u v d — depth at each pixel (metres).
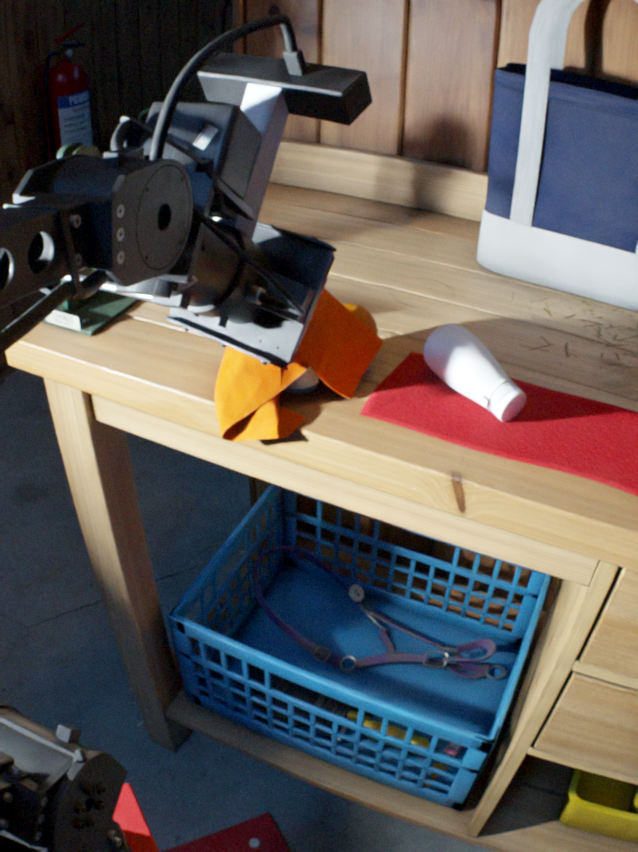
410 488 0.570
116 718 1.285
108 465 0.827
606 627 0.606
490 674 1.198
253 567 1.225
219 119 0.397
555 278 0.797
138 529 0.926
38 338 0.703
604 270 0.762
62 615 1.482
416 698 1.162
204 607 1.119
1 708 0.392
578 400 0.628
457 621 1.279
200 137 0.399
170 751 1.235
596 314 0.763
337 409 0.612
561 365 0.675
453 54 0.868
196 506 1.775
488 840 0.947
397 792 1.024
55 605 1.503
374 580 1.389
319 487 0.674
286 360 0.485
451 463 0.558
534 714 0.722
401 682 1.189
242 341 0.503
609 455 0.566
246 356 0.598
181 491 1.817
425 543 1.382
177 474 1.868
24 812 0.326
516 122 0.724
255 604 1.325
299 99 0.429
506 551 0.614
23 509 1.742
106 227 0.309
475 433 0.587
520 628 1.218
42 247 0.316
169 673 1.121
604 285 0.772
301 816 1.137
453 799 0.975
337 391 0.618
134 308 0.752
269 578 1.356
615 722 0.671
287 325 0.488
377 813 1.142
